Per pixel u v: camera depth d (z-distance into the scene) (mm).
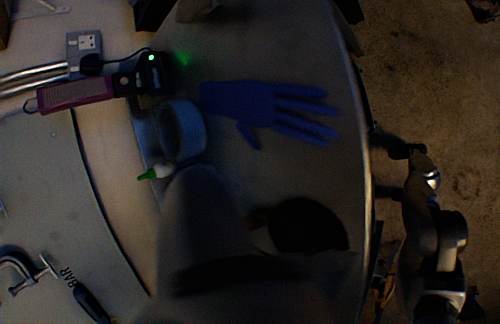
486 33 218
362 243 169
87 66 281
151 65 289
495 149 336
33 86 225
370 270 600
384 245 827
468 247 479
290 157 205
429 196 282
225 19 196
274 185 235
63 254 258
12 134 194
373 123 679
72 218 284
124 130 405
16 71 190
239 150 259
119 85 272
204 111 275
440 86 478
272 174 231
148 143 426
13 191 195
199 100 272
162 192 447
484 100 334
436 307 152
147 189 444
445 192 569
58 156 271
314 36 139
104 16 335
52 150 261
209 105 259
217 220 65
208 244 55
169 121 334
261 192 256
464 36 307
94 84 241
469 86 373
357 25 638
